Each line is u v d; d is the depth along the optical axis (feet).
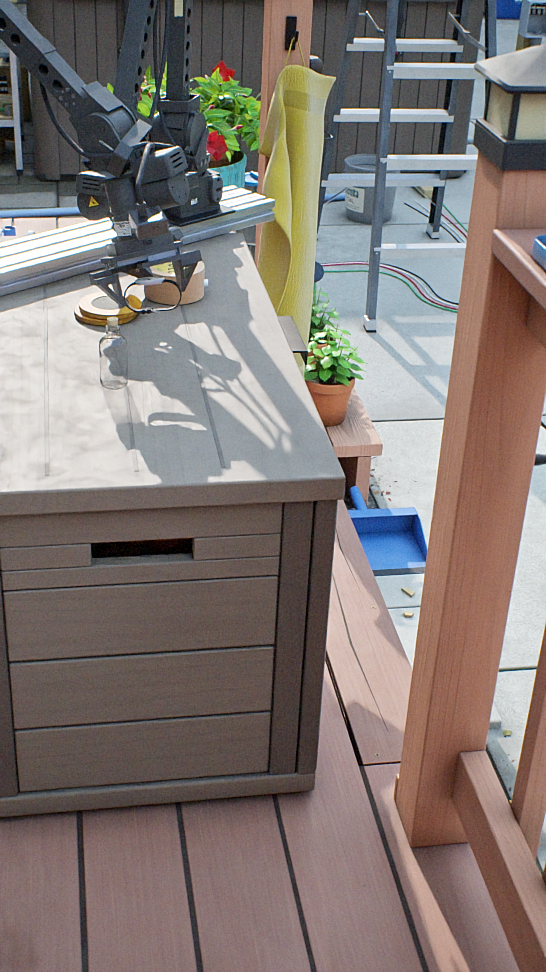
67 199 18.302
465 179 20.029
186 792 5.858
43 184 18.910
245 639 5.481
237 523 5.166
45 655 5.353
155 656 5.451
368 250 16.882
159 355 6.049
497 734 8.462
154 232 5.236
